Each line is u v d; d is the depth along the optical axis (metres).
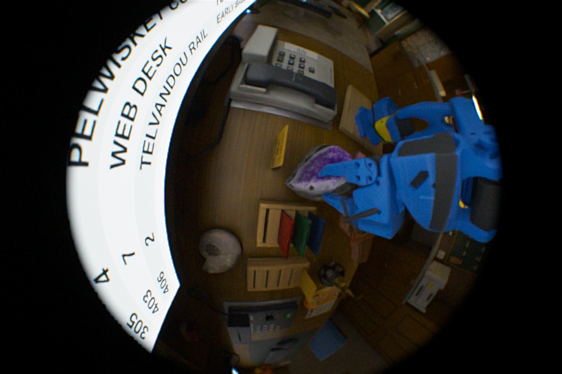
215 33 0.063
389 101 0.191
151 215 0.065
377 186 0.068
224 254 0.185
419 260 0.631
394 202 0.065
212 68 0.169
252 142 0.214
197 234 0.197
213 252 0.182
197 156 0.163
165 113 0.063
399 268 0.796
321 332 0.383
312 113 0.220
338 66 0.252
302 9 0.156
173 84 0.057
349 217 0.090
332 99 0.185
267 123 0.218
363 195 0.080
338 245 0.295
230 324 0.164
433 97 0.517
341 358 0.448
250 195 0.221
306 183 0.176
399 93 0.896
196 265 0.198
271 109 0.214
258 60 0.152
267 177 0.227
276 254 0.246
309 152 0.240
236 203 0.215
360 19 1.065
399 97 0.912
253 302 0.241
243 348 0.252
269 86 0.180
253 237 0.229
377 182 0.071
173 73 0.050
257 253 0.234
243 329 0.165
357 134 0.259
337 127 0.262
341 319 1.079
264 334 0.269
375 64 1.101
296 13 0.177
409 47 0.491
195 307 0.195
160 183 0.077
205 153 0.192
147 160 0.057
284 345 0.279
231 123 0.199
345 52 0.258
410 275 0.634
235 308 0.218
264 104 0.209
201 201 0.197
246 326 0.169
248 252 0.229
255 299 0.243
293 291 0.272
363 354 0.417
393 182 0.063
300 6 0.138
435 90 0.464
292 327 0.300
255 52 0.134
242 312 0.210
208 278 0.206
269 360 0.286
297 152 0.239
